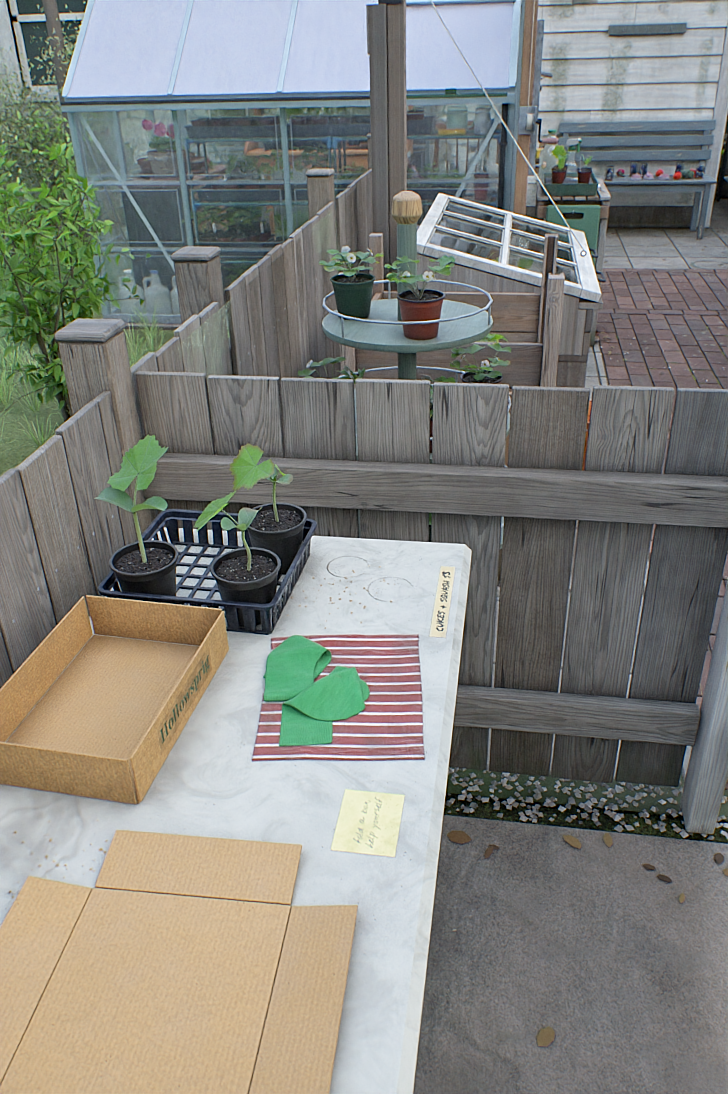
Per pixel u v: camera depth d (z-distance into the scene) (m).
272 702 1.164
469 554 1.505
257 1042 0.766
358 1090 0.732
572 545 1.695
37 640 1.382
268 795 1.022
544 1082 1.452
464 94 4.525
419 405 1.602
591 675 1.841
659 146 7.417
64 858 0.950
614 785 2.031
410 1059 0.761
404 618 1.327
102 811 1.007
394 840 0.959
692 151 7.334
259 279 2.479
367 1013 0.790
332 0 4.891
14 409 4.311
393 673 1.211
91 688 1.197
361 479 1.651
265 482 1.687
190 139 5.006
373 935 0.858
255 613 1.298
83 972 0.829
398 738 1.098
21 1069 0.751
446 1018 1.551
